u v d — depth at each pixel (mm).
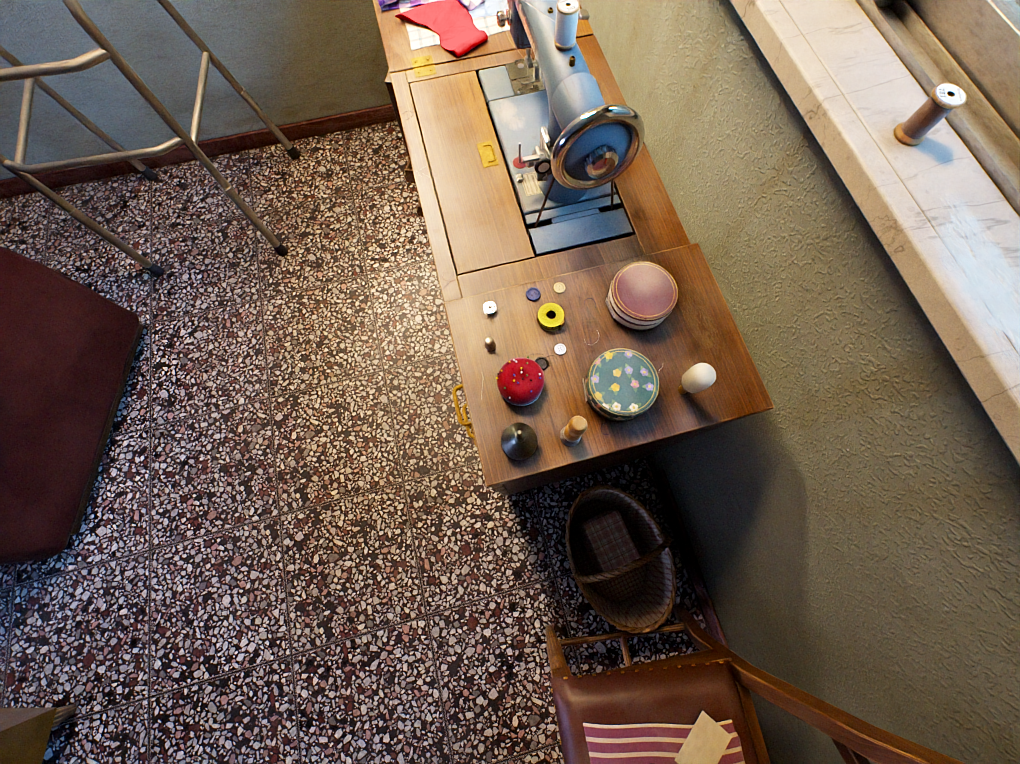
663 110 811
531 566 1267
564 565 1268
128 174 1720
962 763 461
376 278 1571
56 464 1187
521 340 653
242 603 1236
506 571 1263
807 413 637
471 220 745
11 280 1076
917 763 481
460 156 789
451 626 1218
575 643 1081
